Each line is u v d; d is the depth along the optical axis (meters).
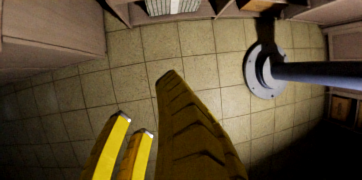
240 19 1.129
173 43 1.094
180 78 0.082
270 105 1.309
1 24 0.197
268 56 1.079
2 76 0.510
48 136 1.061
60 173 1.136
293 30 1.215
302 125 1.430
